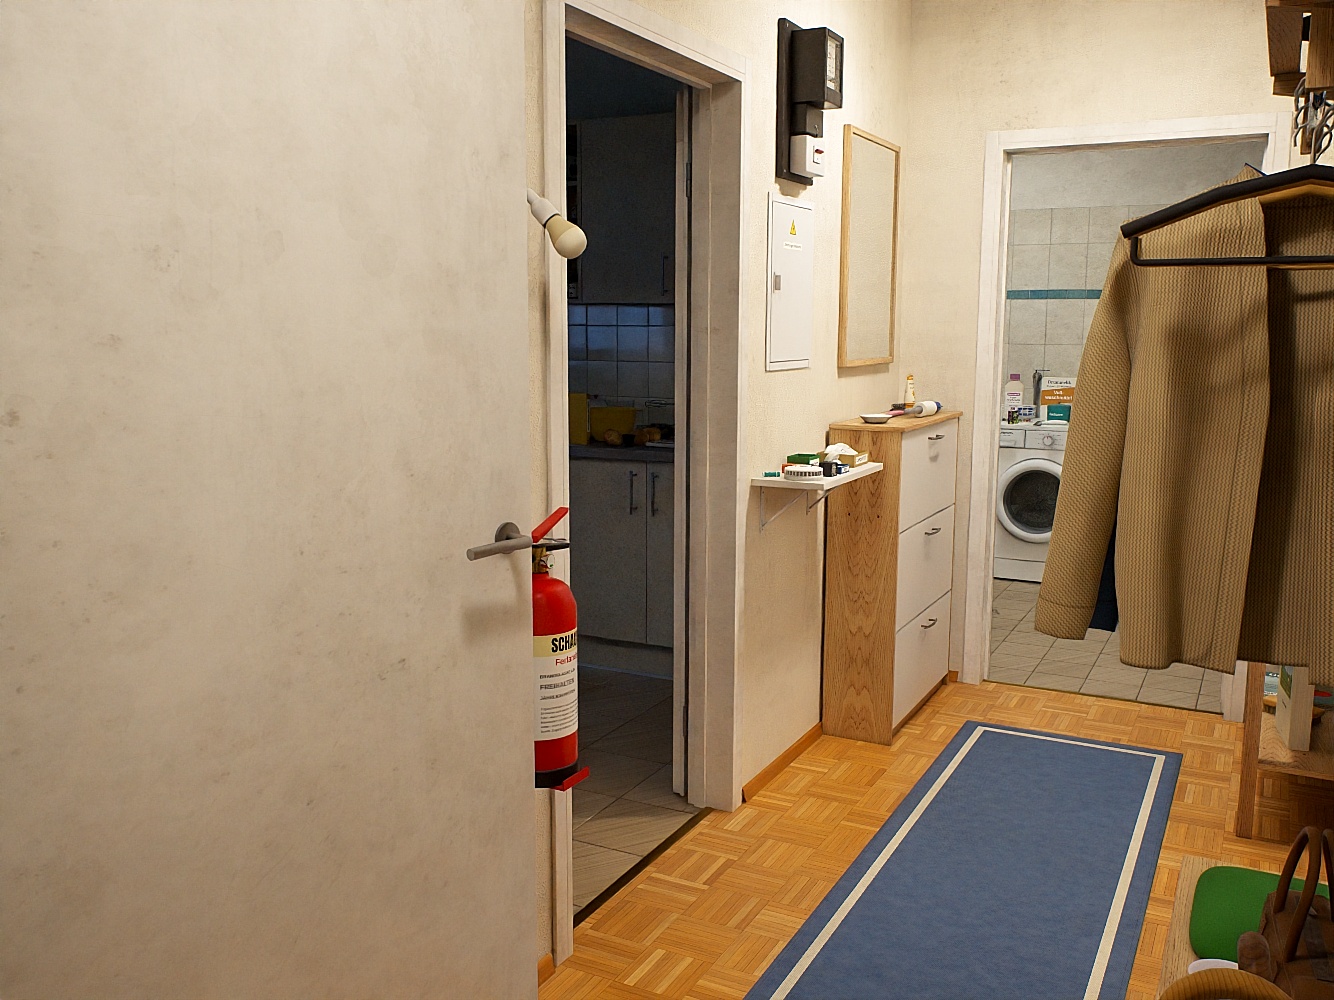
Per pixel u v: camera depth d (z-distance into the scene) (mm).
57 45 1279
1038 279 6677
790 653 3722
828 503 3886
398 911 1771
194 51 1398
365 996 1738
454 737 1823
